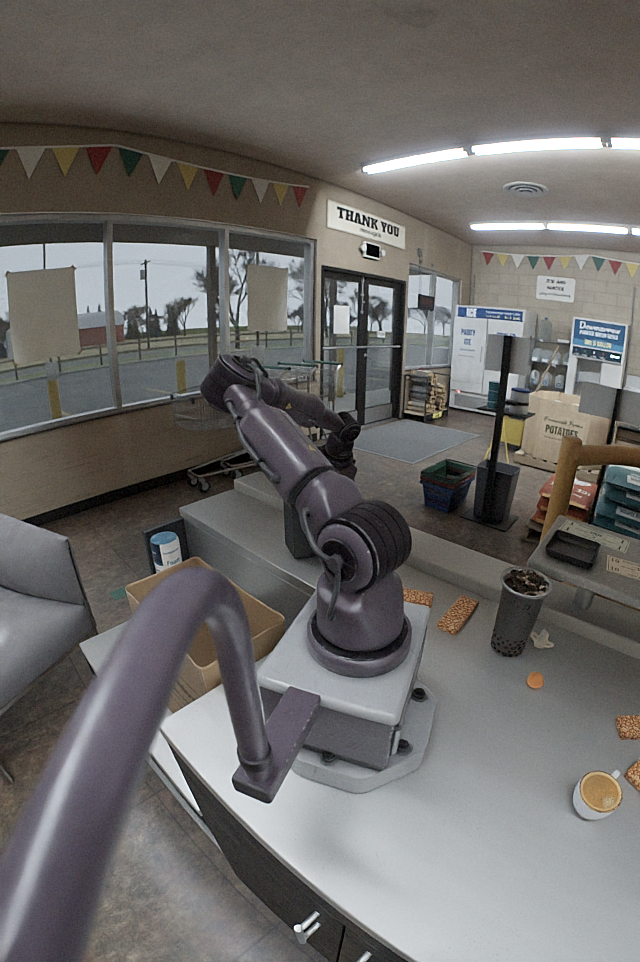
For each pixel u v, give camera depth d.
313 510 0.435
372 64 1.717
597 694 0.586
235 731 0.290
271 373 4.058
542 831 0.384
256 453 0.477
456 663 0.686
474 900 0.315
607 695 0.580
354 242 4.662
